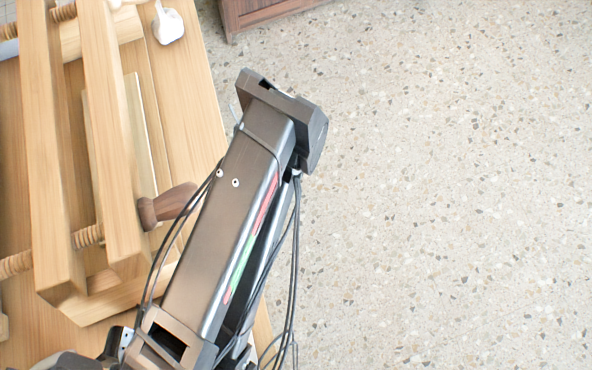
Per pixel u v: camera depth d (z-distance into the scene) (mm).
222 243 460
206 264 456
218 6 2118
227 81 2007
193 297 449
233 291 483
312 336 1633
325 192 1818
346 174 1842
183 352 442
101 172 678
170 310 448
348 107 1947
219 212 468
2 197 855
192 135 889
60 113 747
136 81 905
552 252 1713
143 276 699
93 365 504
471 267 1702
